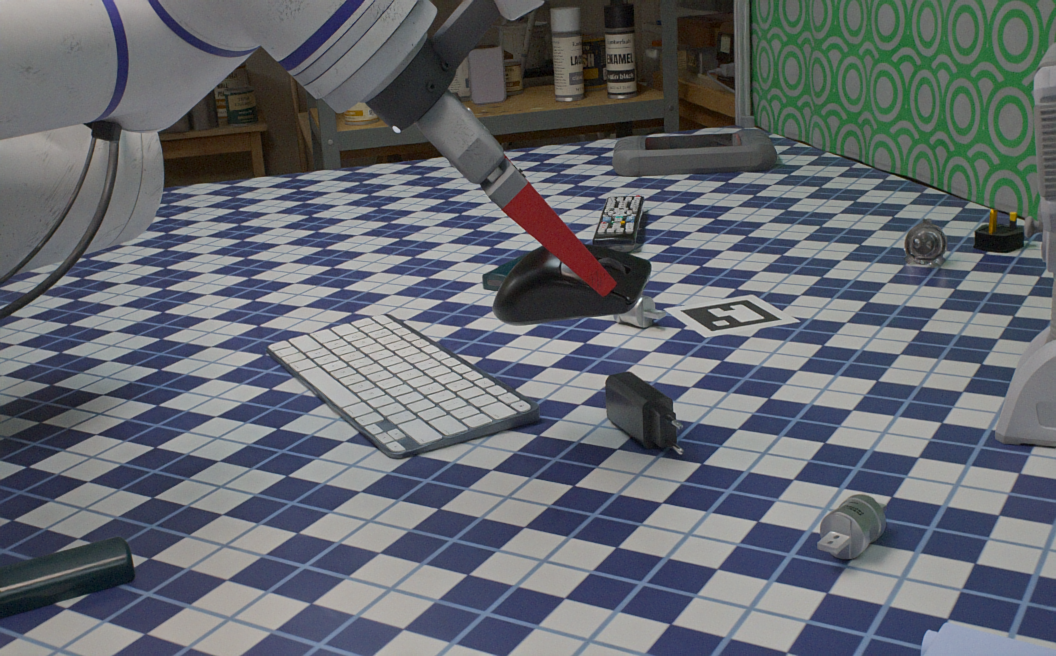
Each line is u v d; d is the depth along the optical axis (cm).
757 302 124.1
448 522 83.7
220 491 90.5
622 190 175.8
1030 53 143.4
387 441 95.6
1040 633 67.1
